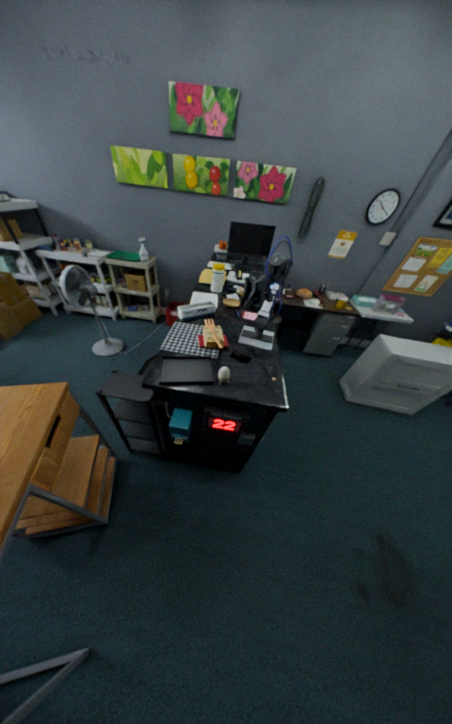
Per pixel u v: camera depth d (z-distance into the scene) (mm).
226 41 1576
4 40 1731
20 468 684
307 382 2527
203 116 1839
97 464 1383
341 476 1713
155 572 1205
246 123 1851
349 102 1687
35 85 1882
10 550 1221
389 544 1400
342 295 2638
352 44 1507
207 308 1355
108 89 1833
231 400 884
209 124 1867
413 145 1794
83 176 2306
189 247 2665
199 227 2487
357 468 1776
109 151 2124
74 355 2525
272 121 1820
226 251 2346
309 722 904
